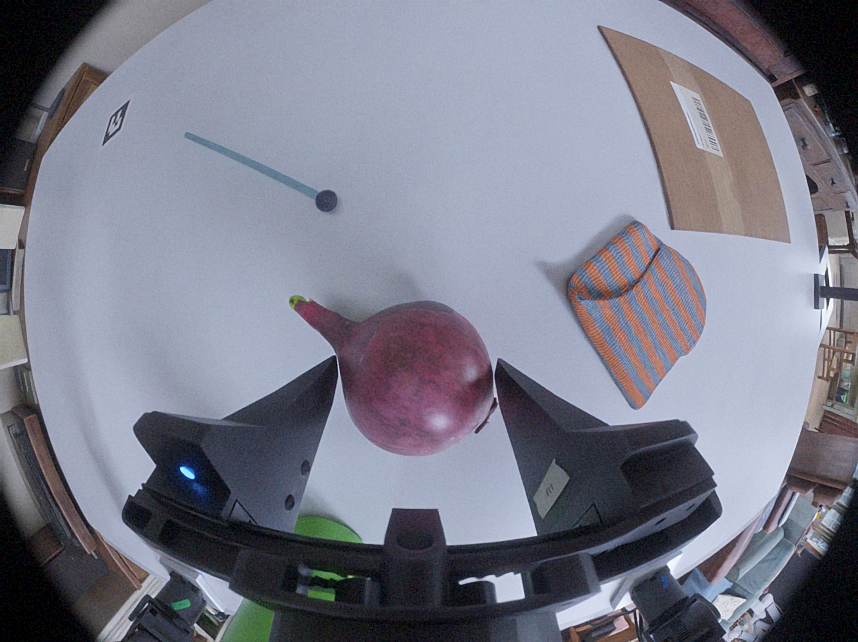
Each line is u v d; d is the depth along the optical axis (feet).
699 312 0.535
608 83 0.474
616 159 0.503
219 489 0.165
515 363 0.556
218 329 0.547
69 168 0.453
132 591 1.051
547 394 0.303
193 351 0.553
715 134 0.463
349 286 0.538
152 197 0.503
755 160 0.463
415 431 0.330
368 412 0.340
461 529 0.606
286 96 0.483
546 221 0.523
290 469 0.265
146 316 0.542
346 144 0.503
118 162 0.479
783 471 0.661
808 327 0.553
